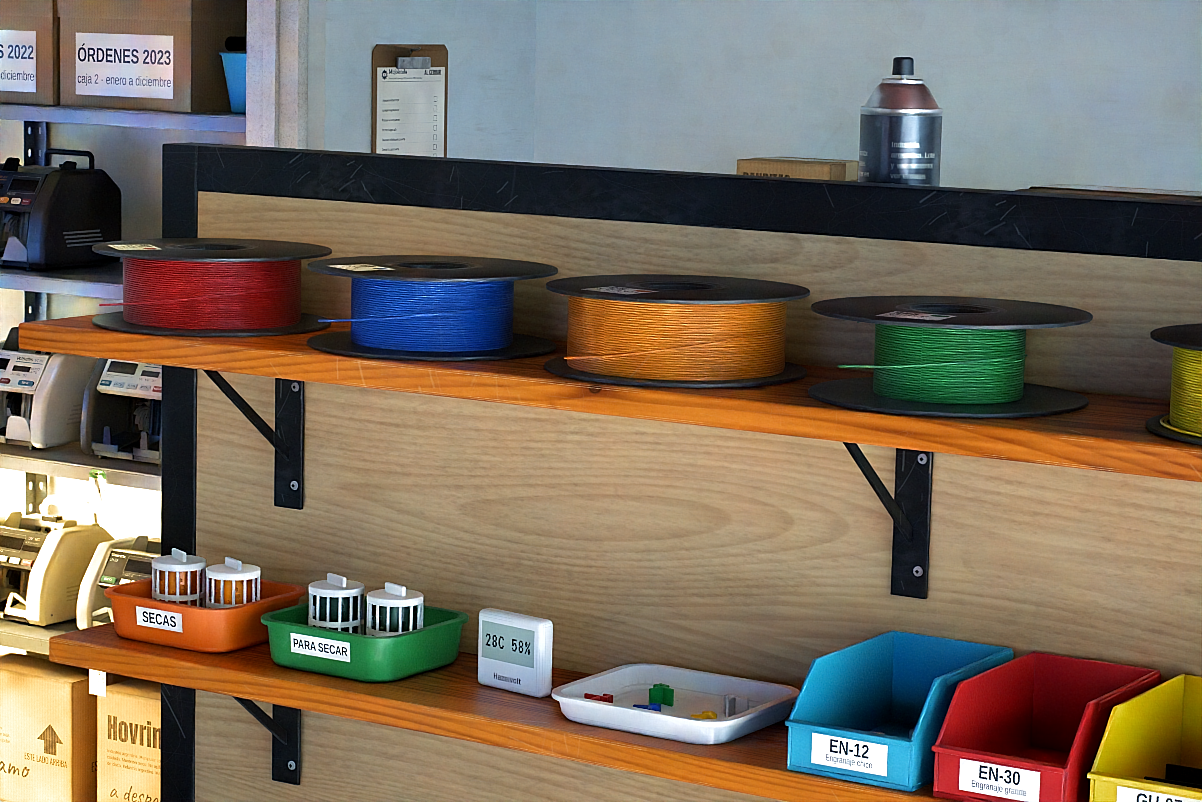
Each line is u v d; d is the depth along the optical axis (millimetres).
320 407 2493
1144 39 5023
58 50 5947
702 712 2169
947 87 5235
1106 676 2106
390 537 2467
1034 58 5138
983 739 2072
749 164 5244
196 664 2363
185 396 2572
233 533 2561
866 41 5313
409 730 2477
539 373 2135
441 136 5454
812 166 5180
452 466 2424
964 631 2181
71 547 6183
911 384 2003
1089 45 5079
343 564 2497
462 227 2393
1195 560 2076
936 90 5247
